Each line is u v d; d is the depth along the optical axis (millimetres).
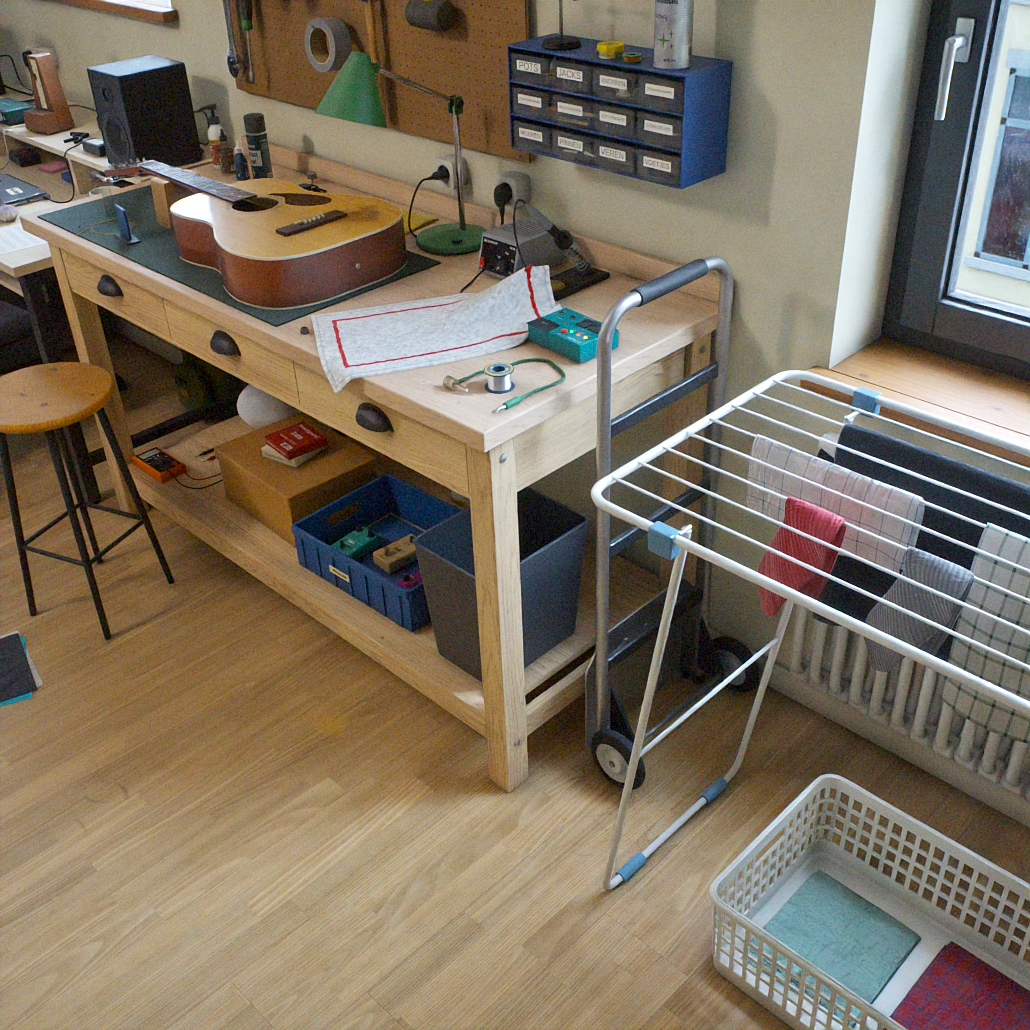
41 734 2537
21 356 4034
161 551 2932
